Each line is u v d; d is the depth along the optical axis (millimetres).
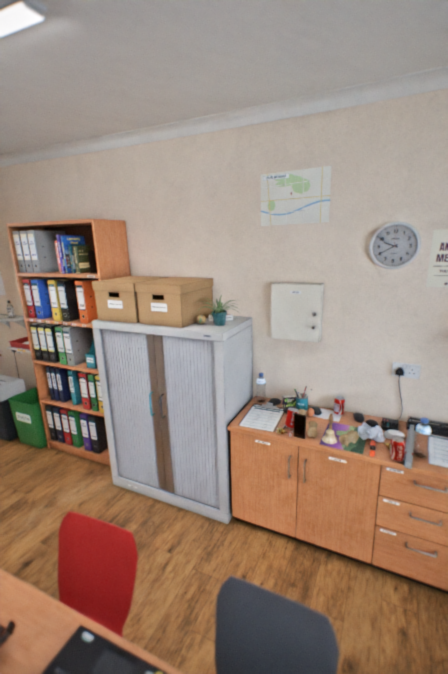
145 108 2002
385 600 1855
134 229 2657
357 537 1968
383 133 1838
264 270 2301
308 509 2060
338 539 2025
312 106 1933
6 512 2532
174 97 1861
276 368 2447
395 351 2085
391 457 1780
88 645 1002
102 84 1695
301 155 2030
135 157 2496
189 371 2195
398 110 1788
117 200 2656
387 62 1566
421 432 1751
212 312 2089
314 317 2154
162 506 2535
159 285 2133
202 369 2148
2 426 3406
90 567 1373
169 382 2289
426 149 1780
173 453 2439
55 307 2784
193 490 2448
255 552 2146
